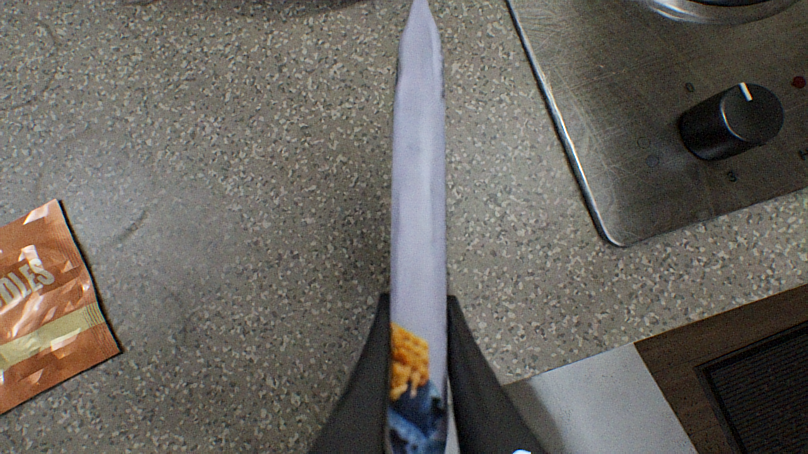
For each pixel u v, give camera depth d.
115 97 0.221
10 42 0.227
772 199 0.207
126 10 0.229
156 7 0.229
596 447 0.350
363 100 0.219
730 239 0.205
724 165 0.204
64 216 0.211
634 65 0.213
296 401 0.195
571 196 0.209
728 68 0.213
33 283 0.201
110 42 0.226
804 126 0.207
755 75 0.212
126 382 0.197
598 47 0.215
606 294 0.201
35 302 0.200
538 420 0.354
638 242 0.201
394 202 0.098
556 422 0.353
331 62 0.222
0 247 0.202
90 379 0.198
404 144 0.099
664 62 0.214
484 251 0.205
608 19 0.218
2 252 0.200
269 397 0.195
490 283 0.203
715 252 0.204
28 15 0.229
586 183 0.204
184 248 0.207
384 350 0.084
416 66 0.104
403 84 0.104
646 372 0.359
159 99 0.220
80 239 0.209
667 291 0.201
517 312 0.200
